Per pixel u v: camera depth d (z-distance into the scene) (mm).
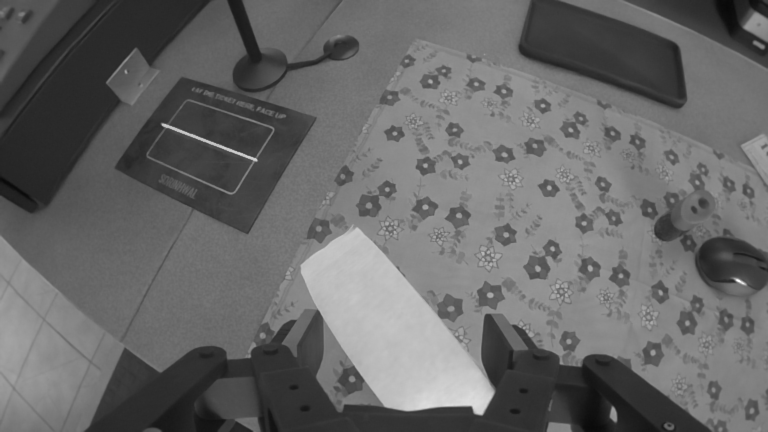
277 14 476
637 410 77
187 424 80
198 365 94
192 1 464
